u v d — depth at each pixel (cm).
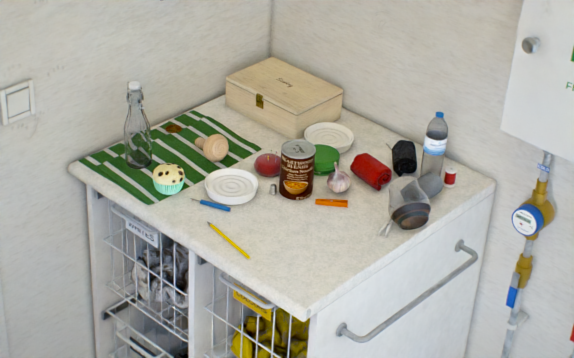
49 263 256.3
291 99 260.4
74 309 269.9
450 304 259.2
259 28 279.5
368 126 268.1
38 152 239.2
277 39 283.1
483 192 247.2
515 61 216.0
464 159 255.0
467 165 255.1
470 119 249.3
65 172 248.0
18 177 237.8
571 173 235.8
